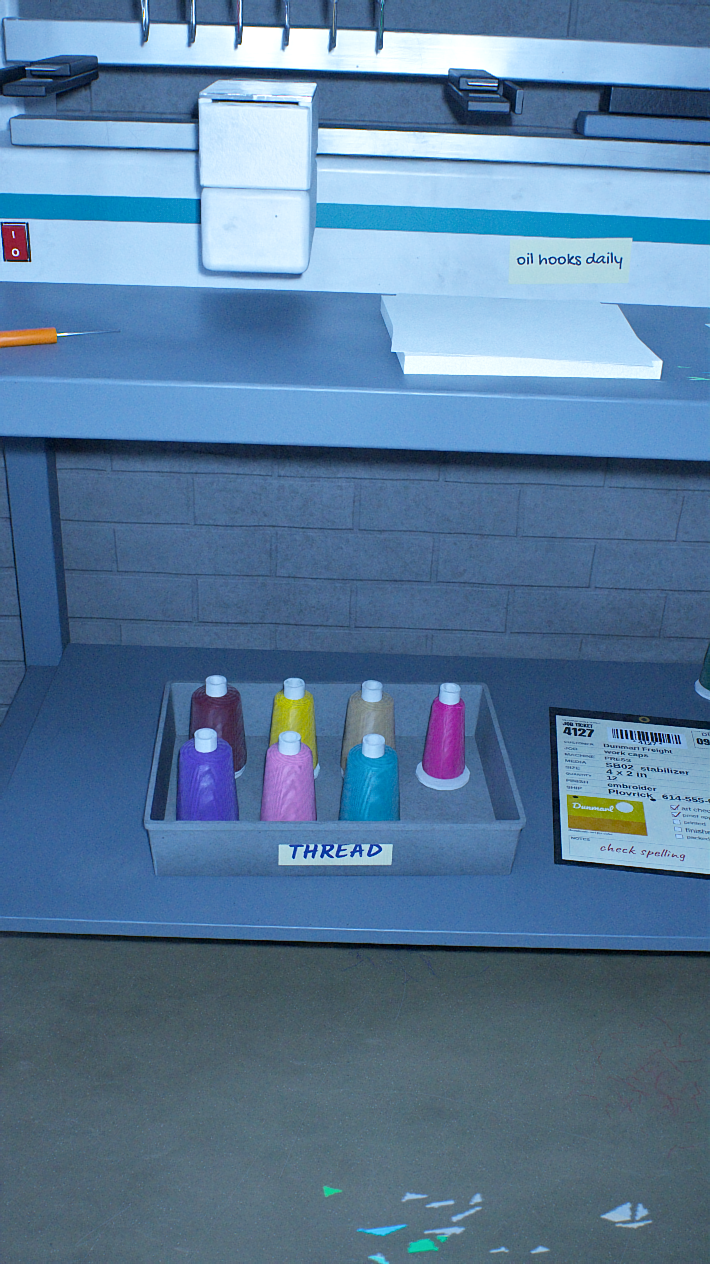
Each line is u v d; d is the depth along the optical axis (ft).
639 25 4.263
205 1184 3.691
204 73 4.346
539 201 3.496
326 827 3.782
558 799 4.312
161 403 2.775
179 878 3.872
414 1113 3.960
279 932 3.701
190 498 5.136
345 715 4.589
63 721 4.657
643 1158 3.829
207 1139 3.839
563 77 3.351
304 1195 3.671
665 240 3.545
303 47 3.318
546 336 3.050
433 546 5.238
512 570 5.291
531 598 5.356
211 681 4.251
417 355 2.855
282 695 4.246
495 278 3.602
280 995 4.408
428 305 3.298
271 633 5.443
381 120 4.422
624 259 3.572
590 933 3.712
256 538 5.223
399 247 3.561
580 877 3.947
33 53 3.324
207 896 3.801
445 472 5.077
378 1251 3.511
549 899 3.846
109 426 2.801
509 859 3.903
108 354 2.928
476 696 4.583
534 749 4.605
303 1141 3.847
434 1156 3.813
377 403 2.774
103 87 4.368
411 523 5.187
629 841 4.111
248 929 3.696
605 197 3.490
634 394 2.794
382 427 2.801
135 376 2.774
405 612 5.391
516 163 3.501
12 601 5.370
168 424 2.799
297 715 4.214
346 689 4.542
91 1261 3.445
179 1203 3.628
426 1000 4.412
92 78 3.268
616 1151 3.850
